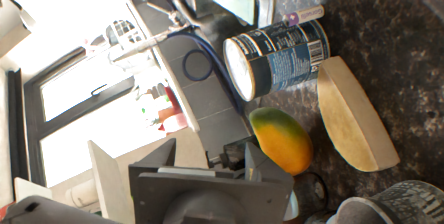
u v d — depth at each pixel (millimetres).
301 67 206
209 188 148
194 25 662
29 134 1550
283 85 234
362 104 161
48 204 115
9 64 1471
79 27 1020
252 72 224
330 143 262
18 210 108
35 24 1028
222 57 602
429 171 113
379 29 109
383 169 155
